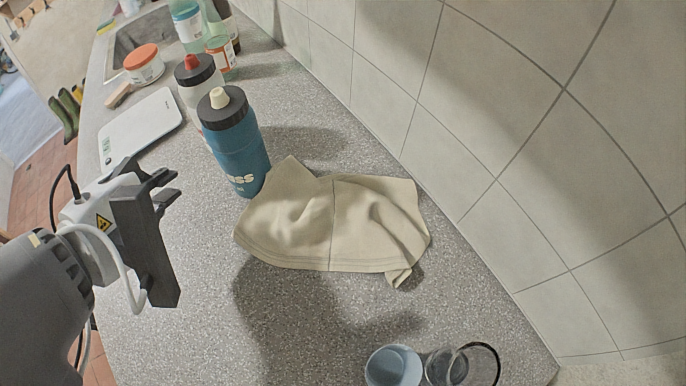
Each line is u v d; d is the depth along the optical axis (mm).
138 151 486
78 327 146
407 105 391
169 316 351
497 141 280
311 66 596
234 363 325
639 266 154
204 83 360
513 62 211
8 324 77
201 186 462
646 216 139
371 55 397
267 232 404
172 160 490
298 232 391
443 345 339
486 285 380
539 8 156
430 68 312
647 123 116
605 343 209
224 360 326
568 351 279
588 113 166
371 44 382
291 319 360
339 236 417
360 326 357
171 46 709
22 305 95
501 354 325
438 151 384
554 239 257
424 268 396
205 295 371
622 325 182
